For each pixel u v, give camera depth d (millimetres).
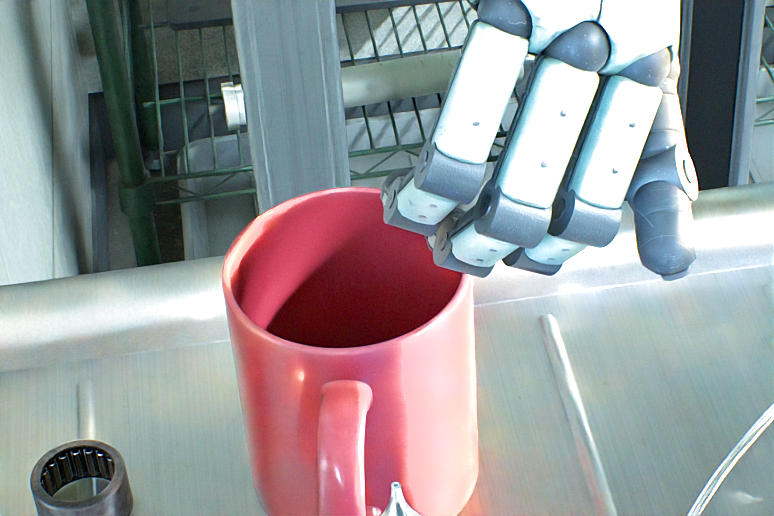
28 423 664
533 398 659
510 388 664
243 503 628
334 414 539
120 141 1691
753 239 701
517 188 477
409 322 634
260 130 1452
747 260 704
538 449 640
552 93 470
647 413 651
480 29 467
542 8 464
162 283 688
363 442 535
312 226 607
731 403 652
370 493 584
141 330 684
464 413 591
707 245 699
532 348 679
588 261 696
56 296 685
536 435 645
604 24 470
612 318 690
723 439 639
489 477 631
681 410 651
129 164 1708
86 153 2060
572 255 504
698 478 626
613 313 692
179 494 633
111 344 685
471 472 615
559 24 466
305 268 617
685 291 699
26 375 683
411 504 593
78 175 1926
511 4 464
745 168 1548
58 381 680
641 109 482
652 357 672
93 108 2171
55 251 1611
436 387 566
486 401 660
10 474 645
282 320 624
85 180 2001
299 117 1449
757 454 633
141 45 2112
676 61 512
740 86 1487
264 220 592
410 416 566
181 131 2244
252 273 598
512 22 465
